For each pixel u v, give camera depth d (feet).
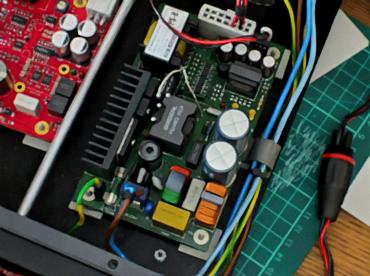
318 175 1.565
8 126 1.490
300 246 1.540
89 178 1.463
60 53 1.515
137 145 1.485
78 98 1.460
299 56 1.527
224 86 1.527
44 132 1.488
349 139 1.566
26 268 1.255
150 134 1.415
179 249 1.456
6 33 1.550
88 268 1.251
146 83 1.438
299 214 1.560
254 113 1.480
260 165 1.493
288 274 1.523
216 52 1.549
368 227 1.566
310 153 1.600
